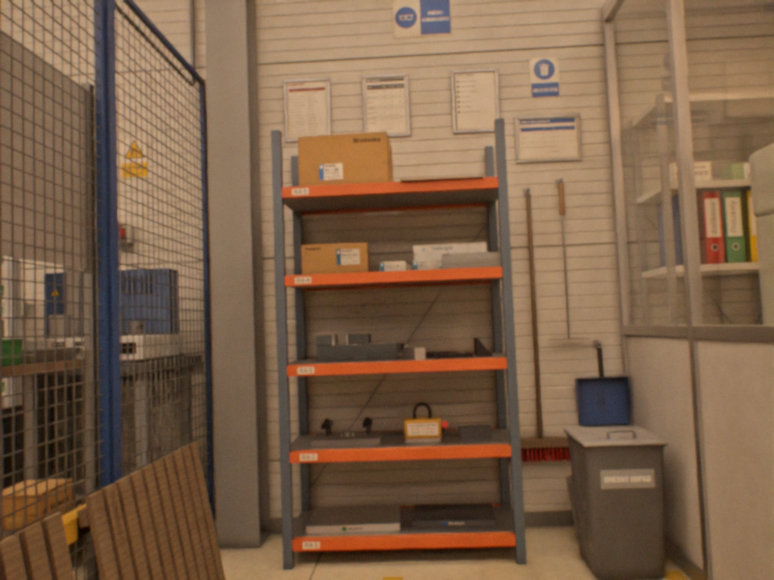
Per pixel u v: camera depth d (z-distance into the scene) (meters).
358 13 3.350
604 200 3.236
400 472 3.206
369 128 3.308
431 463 3.201
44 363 1.956
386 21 3.343
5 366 1.801
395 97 3.311
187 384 2.969
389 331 3.248
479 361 2.724
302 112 3.330
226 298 3.084
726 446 2.144
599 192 3.239
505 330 2.727
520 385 3.203
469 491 3.185
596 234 3.228
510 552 2.813
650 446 2.465
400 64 3.324
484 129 3.275
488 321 3.228
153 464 2.152
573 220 3.240
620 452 2.477
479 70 3.294
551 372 3.199
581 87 3.274
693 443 2.408
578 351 3.199
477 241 3.254
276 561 2.814
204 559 2.377
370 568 2.690
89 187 2.216
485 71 3.293
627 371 3.139
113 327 2.224
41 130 1.964
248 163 3.117
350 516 2.919
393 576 2.595
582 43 3.287
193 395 3.276
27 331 3.336
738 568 2.096
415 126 3.302
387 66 3.327
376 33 3.341
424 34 3.326
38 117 1.951
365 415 3.230
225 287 3.087
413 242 3.269
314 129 3.322
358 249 2.959
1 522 1.639
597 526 2.480
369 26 3.344
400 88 3.313
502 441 2.793
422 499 3.193
